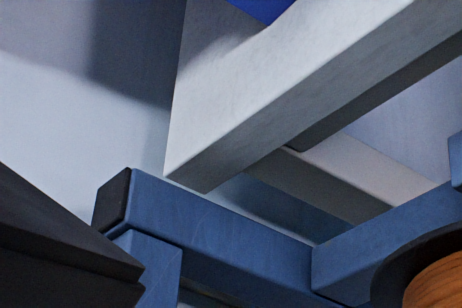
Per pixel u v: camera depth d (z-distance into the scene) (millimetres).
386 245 362
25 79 414
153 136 452
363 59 322
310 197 447
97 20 462
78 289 83
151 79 469
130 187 353
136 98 455
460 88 688
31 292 76
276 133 366
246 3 363
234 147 377
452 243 248
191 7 458
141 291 94
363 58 321
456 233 243
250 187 483
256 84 362
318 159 424
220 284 387
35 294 77
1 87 403
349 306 403
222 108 379
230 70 388
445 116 654
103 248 91
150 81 468
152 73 471
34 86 416
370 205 450
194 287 427
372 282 275
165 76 477
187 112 408
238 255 374
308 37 341
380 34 309
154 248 349
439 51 347
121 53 463
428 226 346
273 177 433
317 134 402
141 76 465
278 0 361
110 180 365
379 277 270
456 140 317
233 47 395
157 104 464
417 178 473
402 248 256
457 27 303
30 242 74
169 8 503
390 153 586
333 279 383
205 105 395
